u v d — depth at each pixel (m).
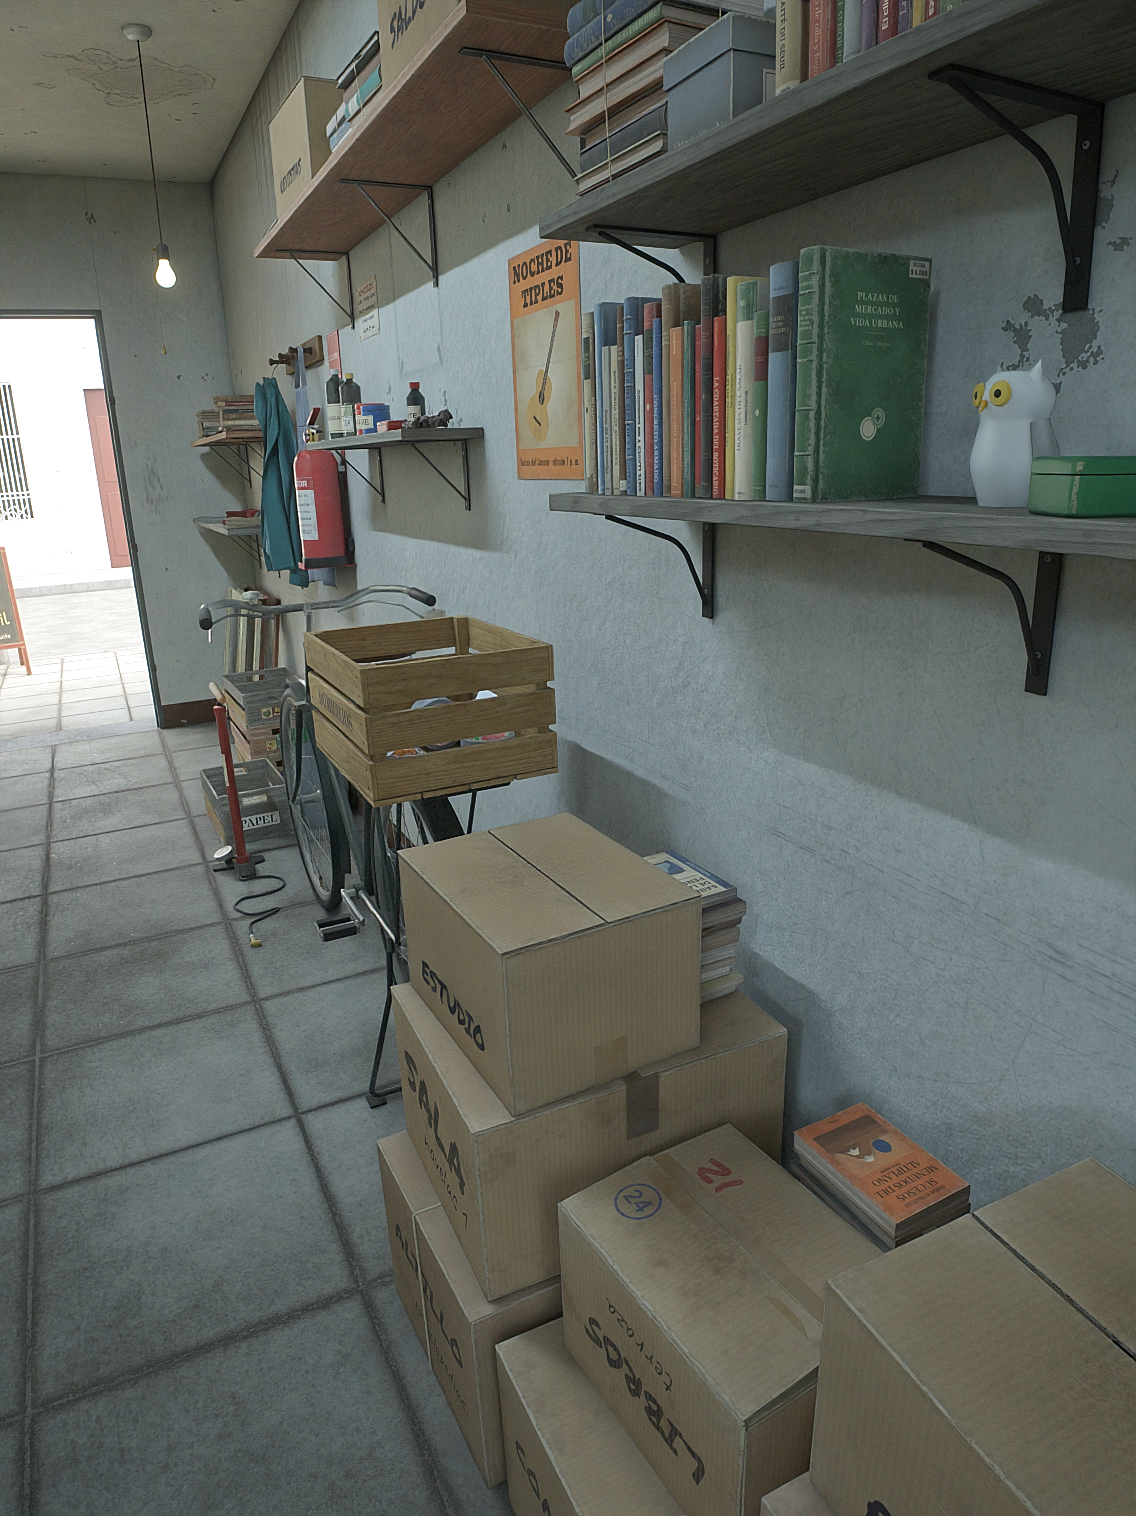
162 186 4.716
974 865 1.105
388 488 2.887
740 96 0.937
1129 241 0.818
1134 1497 0.519
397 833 1.836
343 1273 1.709
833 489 0.966
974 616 1.046
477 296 2.076
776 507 0.964
